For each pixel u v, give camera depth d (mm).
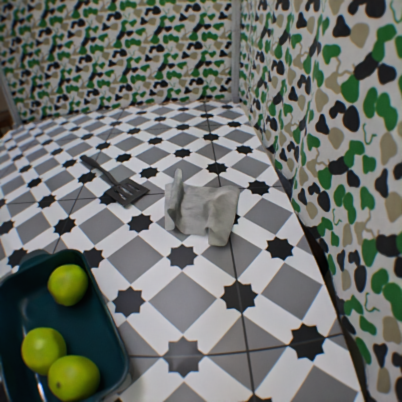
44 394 252
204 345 328
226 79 1040
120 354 308
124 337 338
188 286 408
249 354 313
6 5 713
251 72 802
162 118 960
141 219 536
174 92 1079
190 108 1031
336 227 396
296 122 526
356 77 284
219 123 898
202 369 300
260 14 623
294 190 530
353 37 265
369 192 294
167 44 935
